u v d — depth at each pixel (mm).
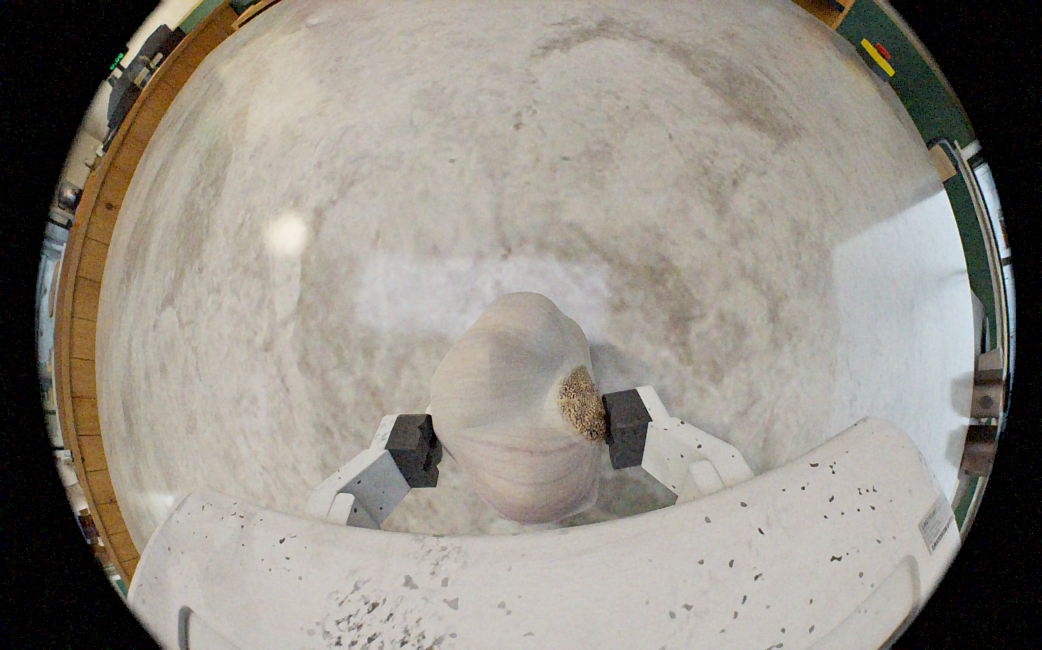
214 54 236
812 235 126
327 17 179
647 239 130
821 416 115
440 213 135
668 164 134
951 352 100
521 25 152
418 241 134
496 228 133
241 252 142
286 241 140
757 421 118
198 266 145
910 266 117
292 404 129
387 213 137
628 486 118
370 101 148
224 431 129
